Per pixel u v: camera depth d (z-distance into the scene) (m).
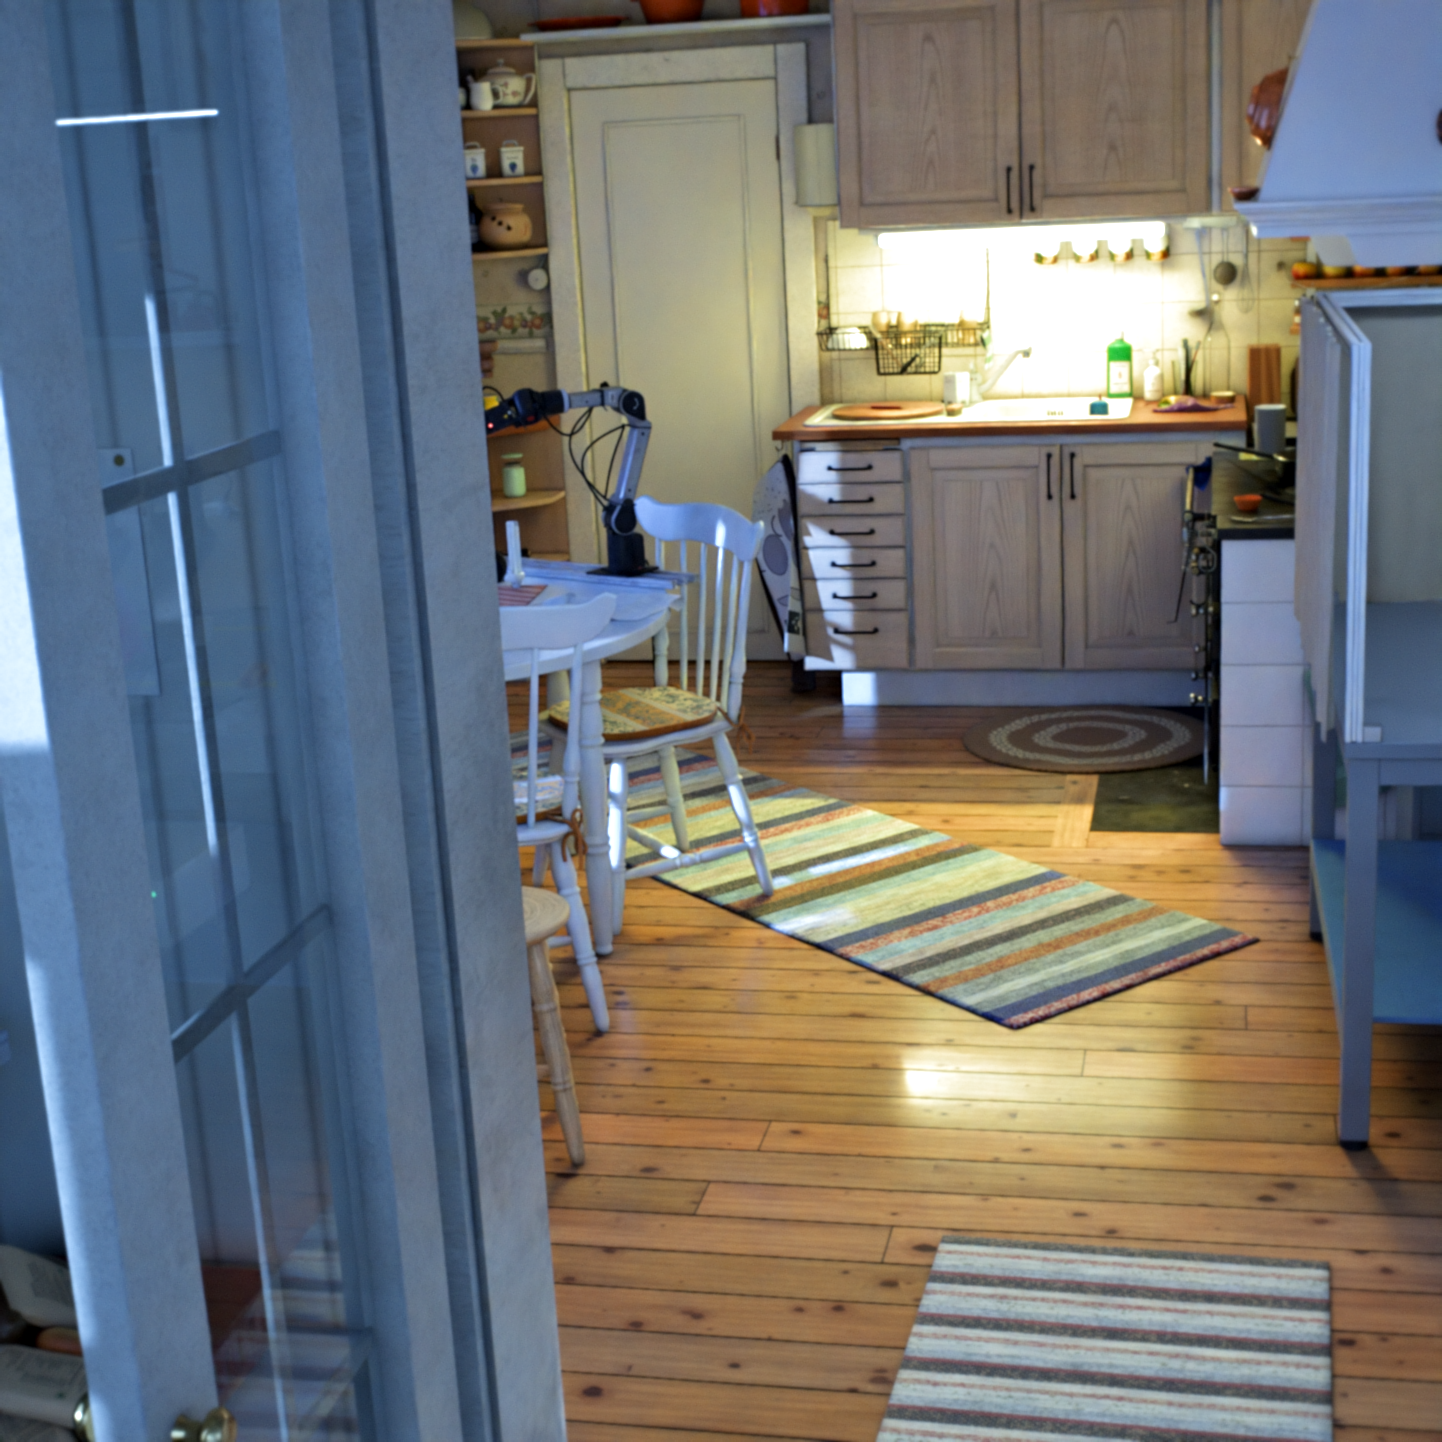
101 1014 1.288
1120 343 7.047
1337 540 4.702
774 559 7.010
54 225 1.229
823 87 7.137
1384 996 3.922
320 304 1.598
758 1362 3.293
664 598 5.072
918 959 4.853
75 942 1.261
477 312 7.582
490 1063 1.949
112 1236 1.310
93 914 1.278
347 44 1.658
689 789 6.226
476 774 1.908
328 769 1.668
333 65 1.664
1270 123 5.470
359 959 1.706
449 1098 1.880
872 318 7.208
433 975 1.852
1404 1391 3.124
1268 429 6.313
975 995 4.634
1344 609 4.643
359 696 1.676
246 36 1.531
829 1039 4.463
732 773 5.239
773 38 7.129
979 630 6.872
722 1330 3.388
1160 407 6.866
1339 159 5.131
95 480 1.277
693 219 7.343
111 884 1.299
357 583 1.671
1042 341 7.196
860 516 6.858
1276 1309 3.348
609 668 7.753
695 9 6.990
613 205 7.387
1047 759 6.327
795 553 6.926
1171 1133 3.966
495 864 1.960
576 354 7.526
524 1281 2.048
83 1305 1.328
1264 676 5.389
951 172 6.794
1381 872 4.560
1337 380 3.518
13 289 1.188
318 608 1.635
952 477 6.767
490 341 4.971
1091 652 6.814
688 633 7.731
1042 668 6.863
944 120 6.757
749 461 7.521
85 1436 1.396
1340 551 4.709
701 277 7.389
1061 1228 3.646
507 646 4.302
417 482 1.762
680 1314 3.441
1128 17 6.565
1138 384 7.167
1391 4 5.064
